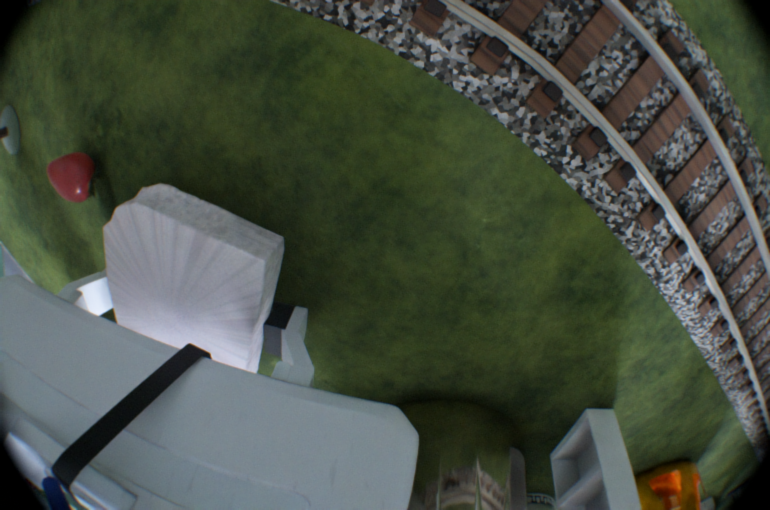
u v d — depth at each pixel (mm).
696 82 98
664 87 103
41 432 60
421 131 128
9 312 97
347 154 135
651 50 95
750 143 103
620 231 133
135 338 114
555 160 125
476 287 154
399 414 115
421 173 135
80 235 171
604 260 141
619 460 149
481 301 157
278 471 90
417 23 107
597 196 127
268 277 126
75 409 84
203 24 116
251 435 97
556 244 141
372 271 156
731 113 100
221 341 136
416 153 132
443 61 113
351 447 101
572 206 133
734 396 170
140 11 113
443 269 152
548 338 162
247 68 123
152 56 122
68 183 129
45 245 181
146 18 115
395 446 104
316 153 136
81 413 84
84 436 67
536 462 212
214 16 114
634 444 199
